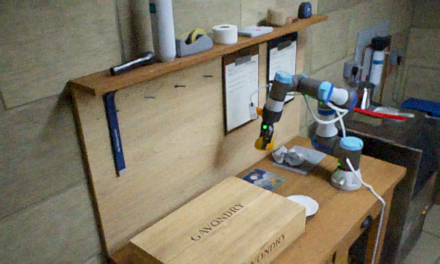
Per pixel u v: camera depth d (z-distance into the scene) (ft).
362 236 7.832
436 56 10.236
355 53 8.320
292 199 5.486
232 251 4.224
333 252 4.843
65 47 3.695
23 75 3.490
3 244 3.811
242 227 4.562
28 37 3.427
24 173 3.760
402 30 10.064
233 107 5.632
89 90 3.608
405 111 7.750
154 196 5.039
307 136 7.868
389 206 6.574
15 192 3.750
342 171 5.763
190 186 5.509
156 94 4.571
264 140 5.075
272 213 4.770
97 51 3.948
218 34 4.756
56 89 3.751
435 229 9.344
